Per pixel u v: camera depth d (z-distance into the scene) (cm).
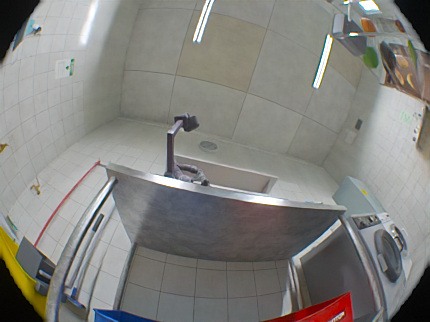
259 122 249.9
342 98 211.7
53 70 57.4
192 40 176.2
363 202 123.5
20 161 40.8
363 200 124.4
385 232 41.1
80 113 128.2
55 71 60.9
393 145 111.7
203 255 74.8
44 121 69.4
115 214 86.5
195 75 207.9
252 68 200.8
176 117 66.7
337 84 198.1
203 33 170.2
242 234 60.6
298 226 59.9
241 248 69.3
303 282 71.1
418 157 54.6
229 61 195.9
